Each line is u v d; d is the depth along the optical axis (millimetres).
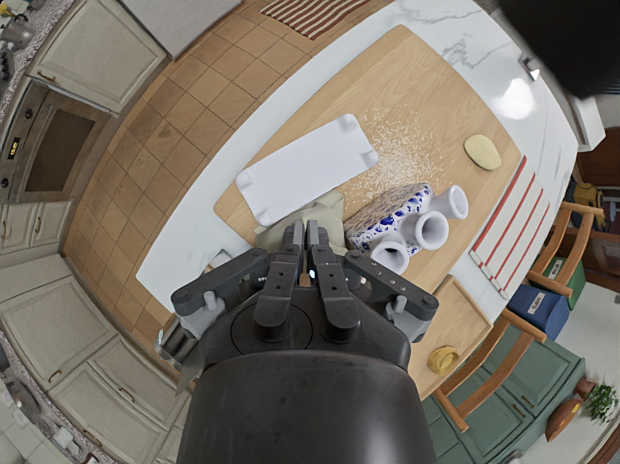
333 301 92
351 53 424
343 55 424
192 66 1080
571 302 904
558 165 474
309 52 1106
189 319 95
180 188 1178
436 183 450
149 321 1269
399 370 55
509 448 546
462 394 1079
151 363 1173
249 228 448
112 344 1024
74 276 1136
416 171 446
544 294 1052
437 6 401
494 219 477
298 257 130
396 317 104
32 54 226
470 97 426
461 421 465
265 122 440
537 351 823
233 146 443
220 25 1044
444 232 240
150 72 942
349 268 132
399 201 310
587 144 483
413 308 102
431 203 277
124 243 1199
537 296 1102
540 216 486
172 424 924
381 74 416
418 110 429
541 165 472
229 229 464
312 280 145
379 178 445
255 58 1097
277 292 98
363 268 124
